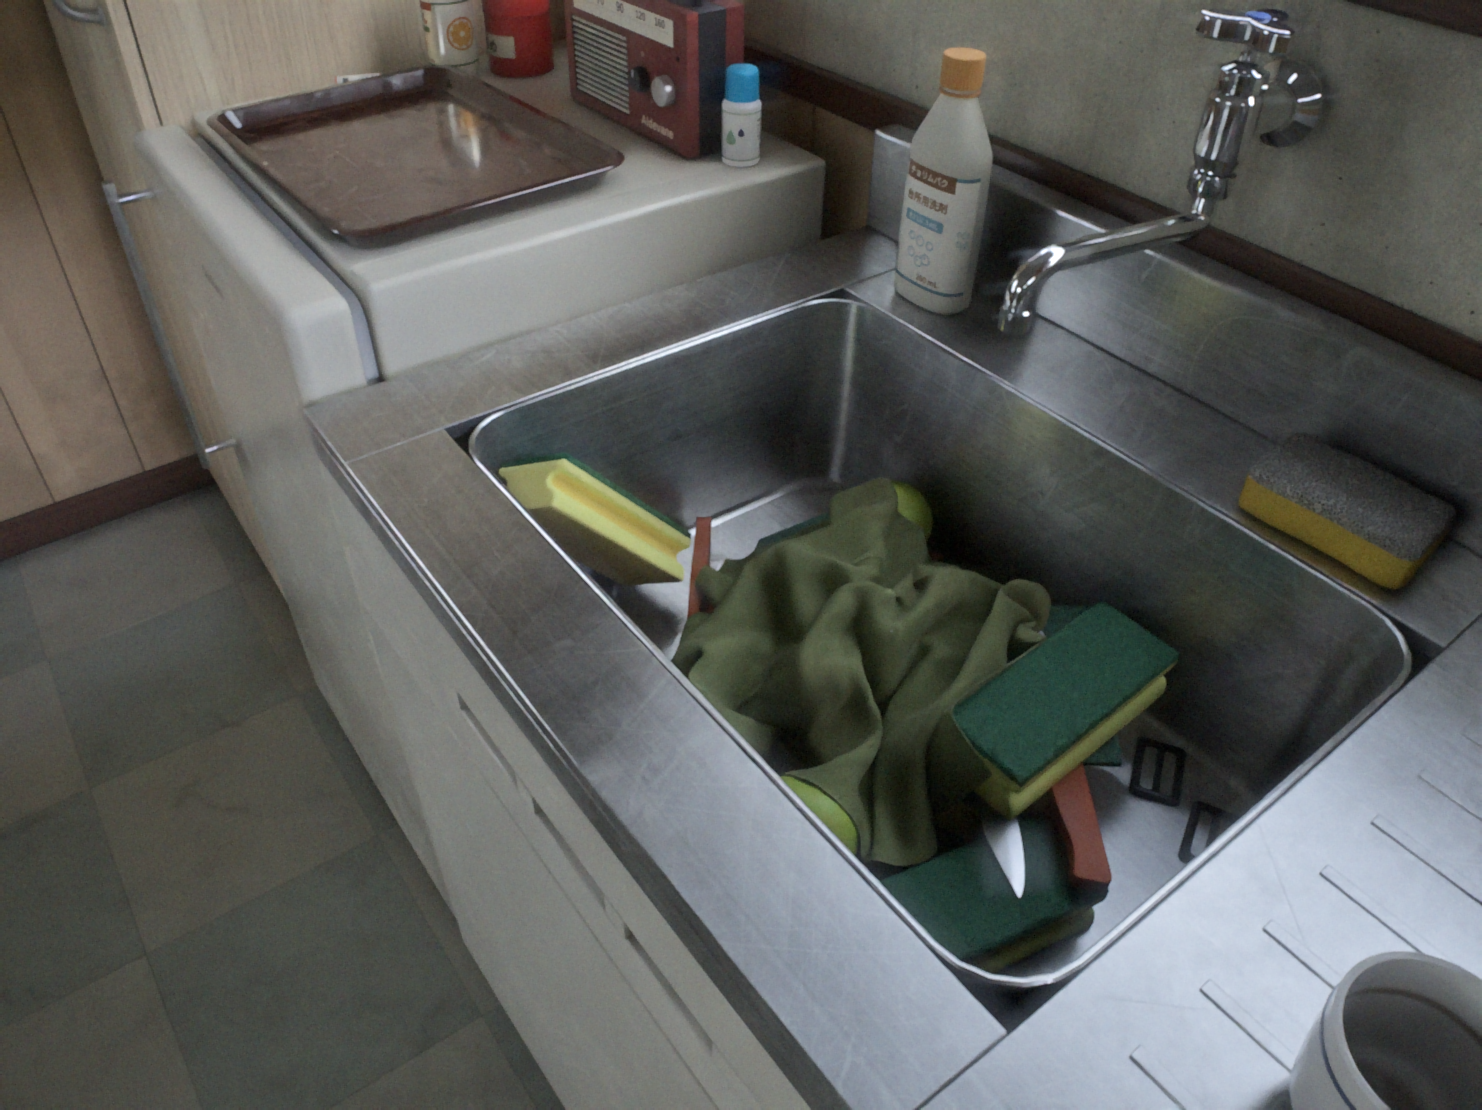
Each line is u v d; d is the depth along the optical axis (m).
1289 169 0.677
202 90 1.072
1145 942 0.441
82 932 1.288
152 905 1.320
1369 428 0.660
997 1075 0.399
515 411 0.743
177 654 1.649
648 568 0.800
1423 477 0.643
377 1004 1.232
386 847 1.394
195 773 1.477
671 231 0.903
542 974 0.843
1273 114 0.628
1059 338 0.823
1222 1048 0.407
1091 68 0.765
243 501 1.602
